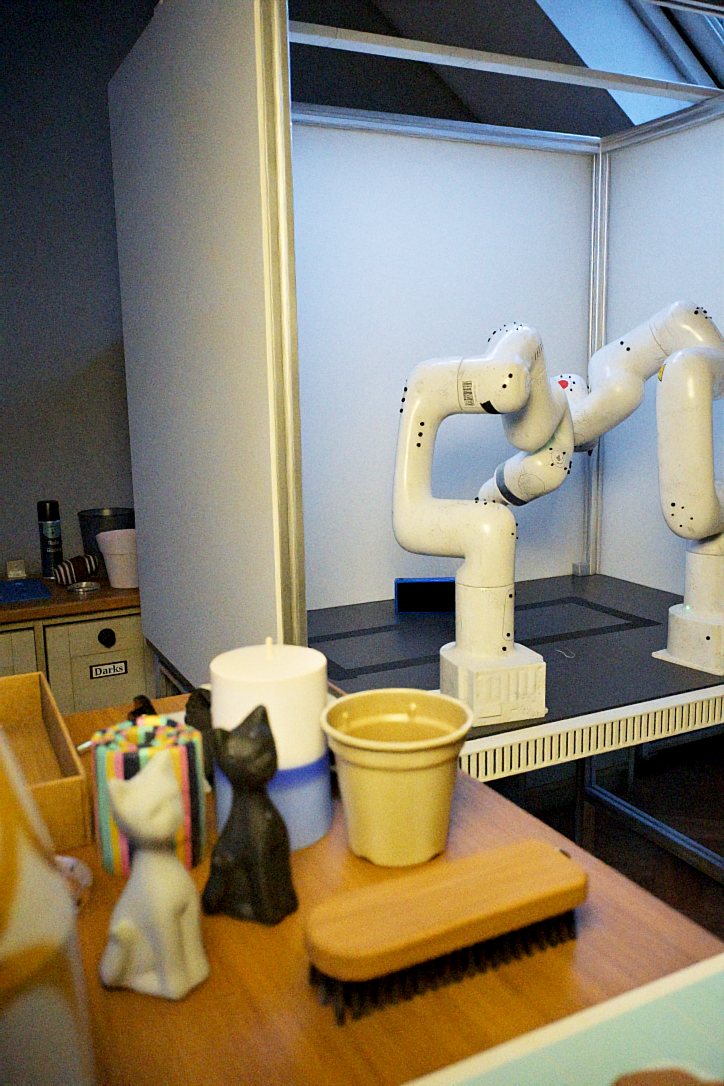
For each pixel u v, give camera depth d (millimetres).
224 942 481
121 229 1517
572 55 2190
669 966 454
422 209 1796
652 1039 402
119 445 2287
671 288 1823
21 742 746
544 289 1948
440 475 1903
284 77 933
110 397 2260
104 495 2288
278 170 951
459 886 460
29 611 1888
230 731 482
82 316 2203
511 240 1895
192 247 1172
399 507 1256
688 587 1435
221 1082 385
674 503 1323
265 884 490
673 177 1791
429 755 528
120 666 2010
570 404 1505
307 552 1796
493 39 2291
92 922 501
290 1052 401
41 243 2138
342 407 1783
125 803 422
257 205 953
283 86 934
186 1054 401
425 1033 411
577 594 1903
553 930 470
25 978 266
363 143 1722
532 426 1349
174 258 1251
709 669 1389
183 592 1377
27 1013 267
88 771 697
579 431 1491
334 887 531
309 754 570
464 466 1925
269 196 944
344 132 1703
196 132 1113
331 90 2402
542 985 442
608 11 2196
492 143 1830
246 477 1067
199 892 529
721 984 437
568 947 471
